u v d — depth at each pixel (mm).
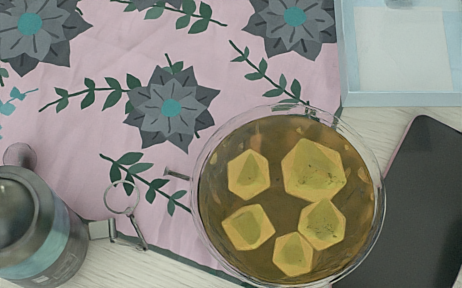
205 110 458
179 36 480
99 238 419
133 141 449
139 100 461
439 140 440
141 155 445
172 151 447
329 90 464
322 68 470
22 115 456
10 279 353
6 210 336
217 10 488
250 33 481
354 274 408
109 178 439
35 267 340
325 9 489
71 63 472
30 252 323
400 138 451
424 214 422
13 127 453
